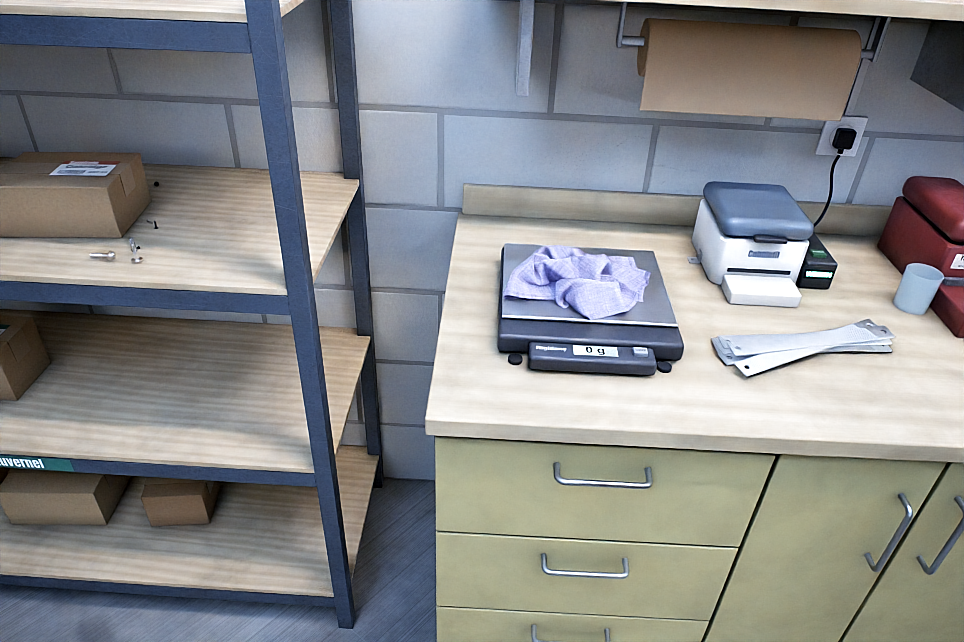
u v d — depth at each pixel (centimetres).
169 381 154.4
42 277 111.4
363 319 168.3
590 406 102.4
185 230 126.0
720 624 128.1
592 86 138.0
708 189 137.0
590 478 106.8
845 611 124.4
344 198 139.4
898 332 121.4
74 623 164.4
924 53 129.6
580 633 131.5
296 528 173.3
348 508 179.1
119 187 121.8
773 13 128.9
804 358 114.1
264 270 115.5
